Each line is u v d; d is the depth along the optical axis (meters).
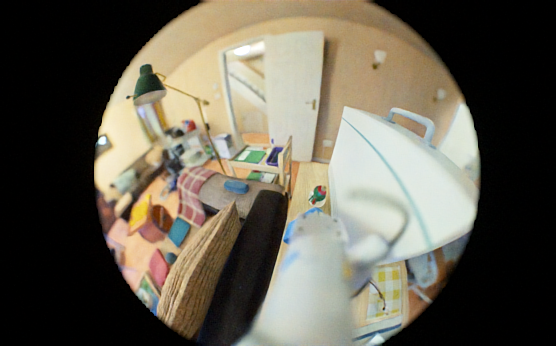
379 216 0.117
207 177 0.606
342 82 0.959
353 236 0.174
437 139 0.753
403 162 0.085
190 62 0.844
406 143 0.079
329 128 1.454
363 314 0.095
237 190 0.508
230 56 1.342
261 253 0.282
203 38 0.483
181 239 0.445
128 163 0.909
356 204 0.198
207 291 0.138
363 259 0.067
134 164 1.043
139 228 0.365
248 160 0.689
